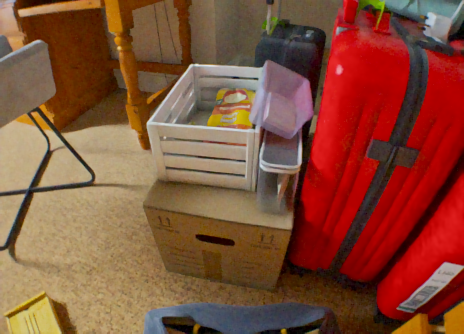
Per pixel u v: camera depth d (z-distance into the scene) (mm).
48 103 1282
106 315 667
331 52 399
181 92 711
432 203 460
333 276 646
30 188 1013
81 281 740
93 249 831
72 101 1422
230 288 743
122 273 771
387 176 426
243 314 574
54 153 1225
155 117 558
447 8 483
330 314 563
